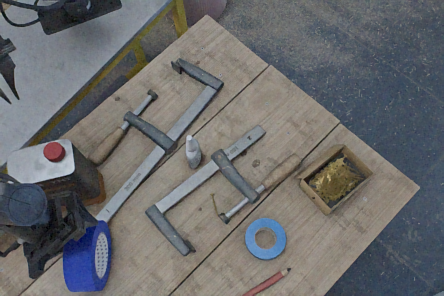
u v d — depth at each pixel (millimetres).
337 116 1821
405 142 1770
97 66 1082
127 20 1125
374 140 1778
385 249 1631
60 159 760
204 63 1041
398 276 1598
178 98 1013
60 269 892
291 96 1002
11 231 676
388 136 1782
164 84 1027
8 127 1035
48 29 1113
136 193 939
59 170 761
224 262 882
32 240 696
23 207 607
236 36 1977
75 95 1064
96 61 1087
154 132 953
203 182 941
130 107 1010
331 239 888
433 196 1691
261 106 996
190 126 987
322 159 902
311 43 1947
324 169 910
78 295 873
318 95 1858
